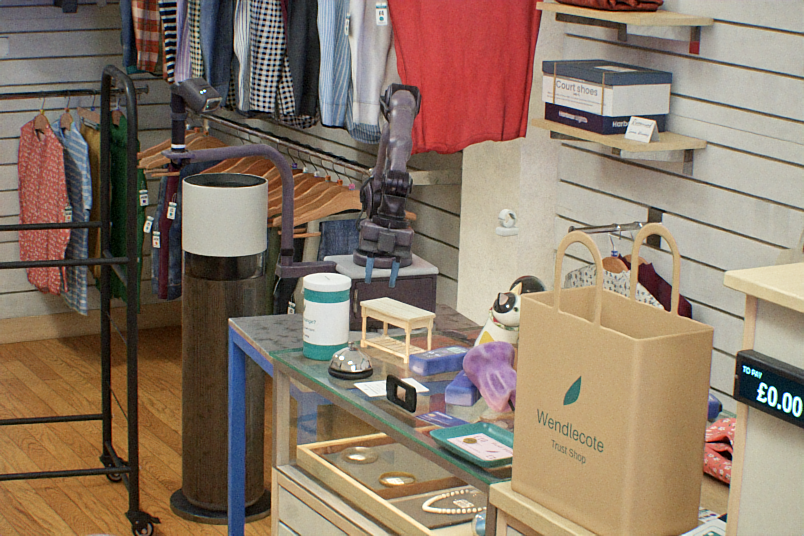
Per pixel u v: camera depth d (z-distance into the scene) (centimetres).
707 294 427.0
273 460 335.9
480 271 496.2
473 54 440.3
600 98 424.2
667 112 430.5
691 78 425.0
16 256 660.4
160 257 603.3
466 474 272.5
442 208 535.5
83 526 485.1
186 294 485.4
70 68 655.3
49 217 621.1
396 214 326.7
